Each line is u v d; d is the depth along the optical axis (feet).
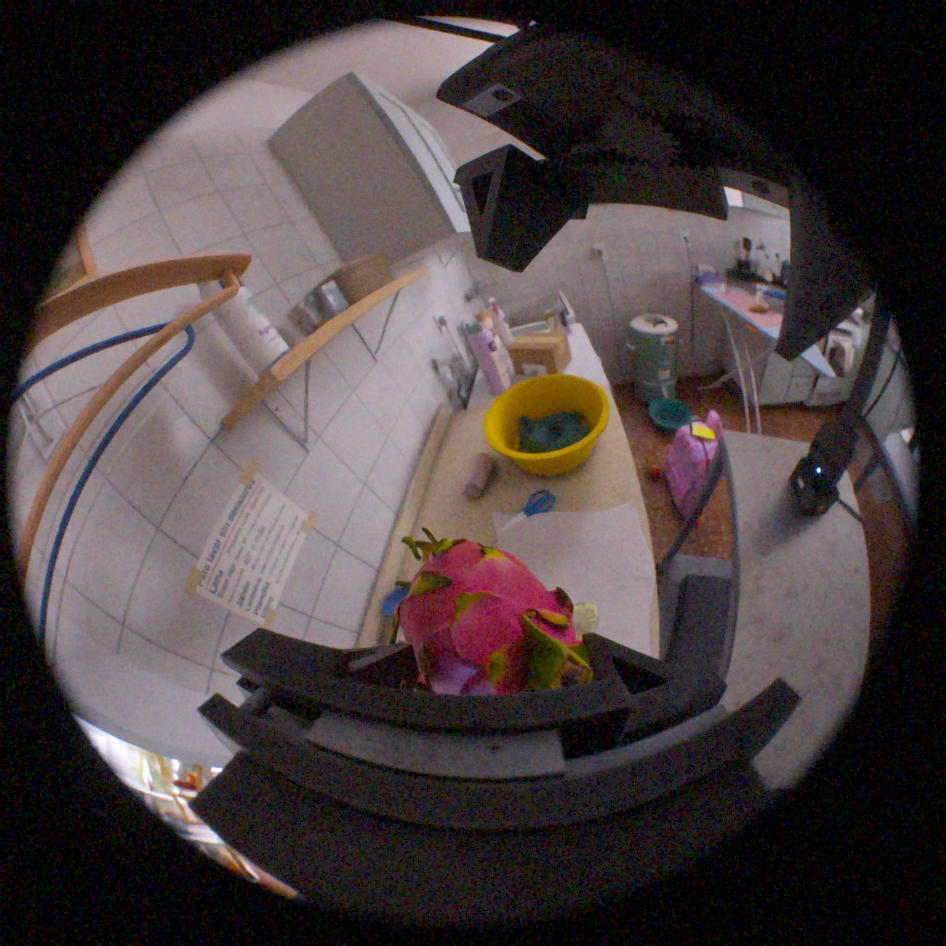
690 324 4.259
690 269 3.046
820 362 0.924
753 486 0.995
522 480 1.996
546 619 0.240
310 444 1.425
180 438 0.718
